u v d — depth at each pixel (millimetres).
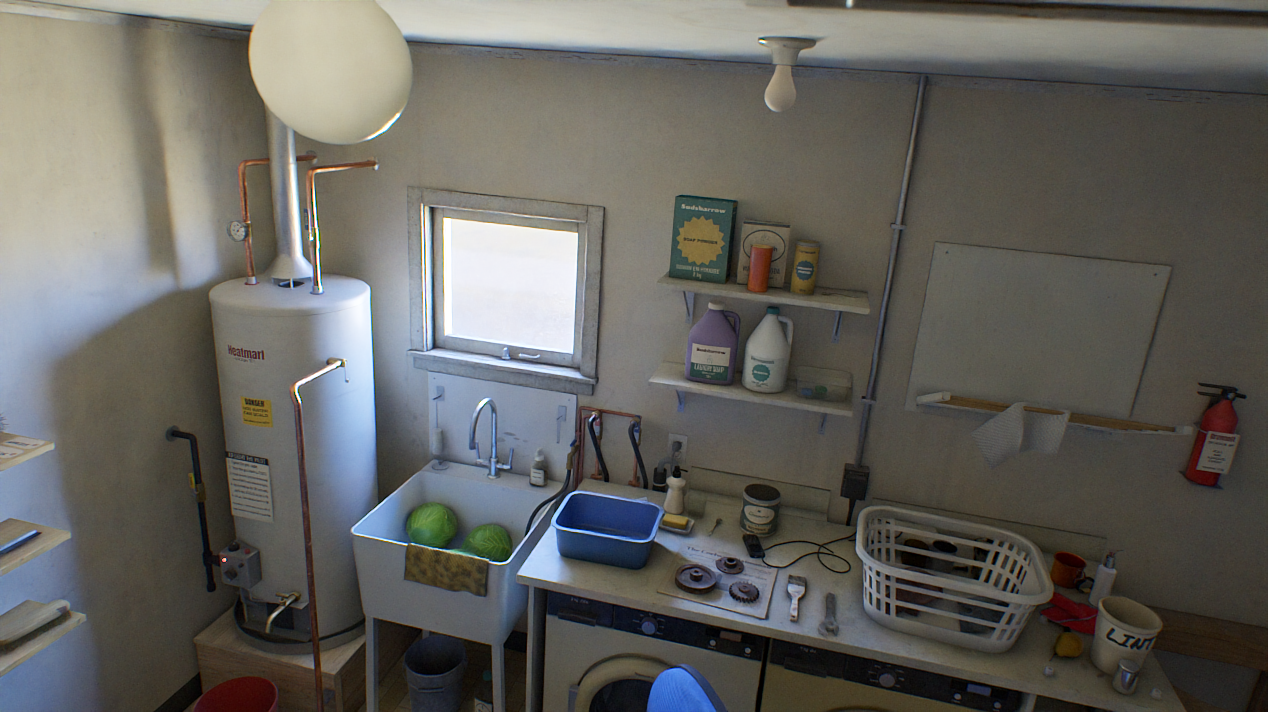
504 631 2605
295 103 902
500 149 2720
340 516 2791
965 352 2523
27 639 2088
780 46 1495
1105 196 2311
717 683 2343
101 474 2426
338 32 880
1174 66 1496
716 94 2493
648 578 2347
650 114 2561
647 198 2645
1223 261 2286
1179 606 2610
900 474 2711
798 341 2662
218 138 2697
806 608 2261
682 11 1176
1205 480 2381
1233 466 2442
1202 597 2583
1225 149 2204
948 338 2523
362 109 924
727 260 2487
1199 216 2268
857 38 1400
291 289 2630
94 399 2366
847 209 2498
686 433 2863
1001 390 2530
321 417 2637
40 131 2093
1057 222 2362
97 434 2393
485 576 2497
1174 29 863
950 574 2393
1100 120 2258
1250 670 2615
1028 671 2067
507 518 2998
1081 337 2425
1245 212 2237
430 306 2998
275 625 2905
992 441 2143
